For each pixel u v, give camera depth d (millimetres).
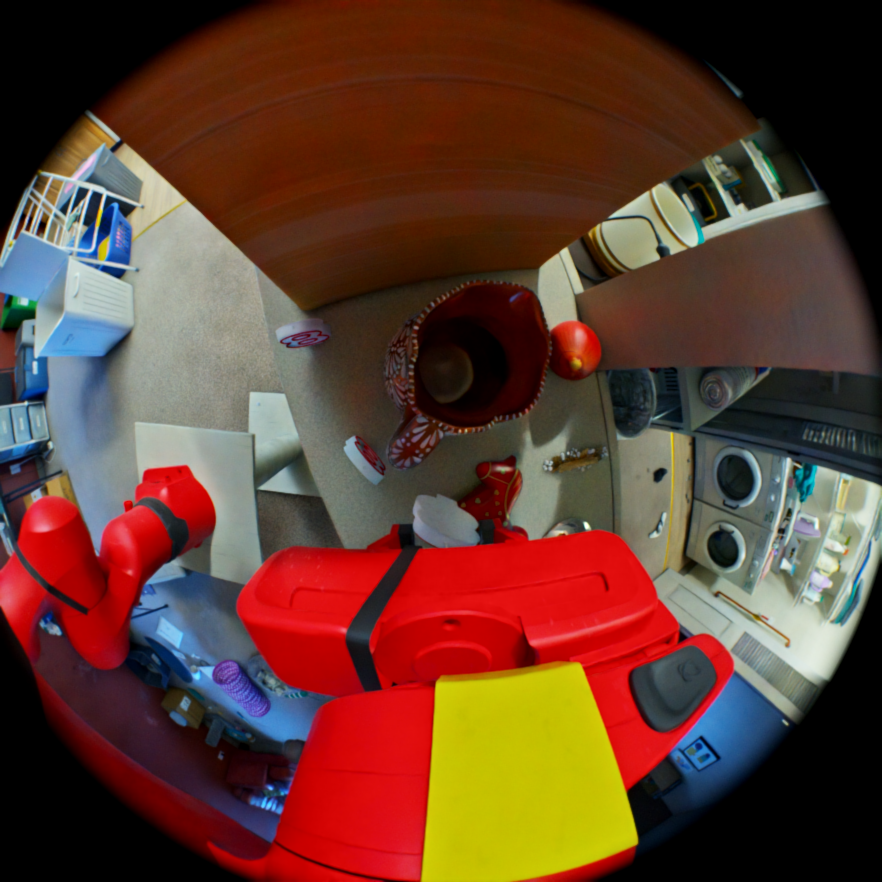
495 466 316
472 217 174
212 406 1127
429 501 221
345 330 305
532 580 112
